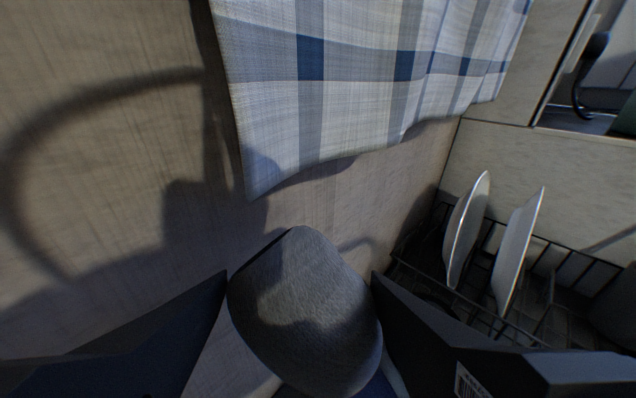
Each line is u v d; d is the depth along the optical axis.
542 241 0.406
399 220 0.391
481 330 0.345
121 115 0.087
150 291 0.120
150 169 0.100
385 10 0.093
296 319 0.091
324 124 0.095
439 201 0.512
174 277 0.127
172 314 0.076
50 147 0.077
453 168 0.467
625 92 0.491
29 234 0.081
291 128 0.083
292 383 0.100
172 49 0.090
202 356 0.167
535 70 0.339
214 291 0.100
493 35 0.180
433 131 0.349
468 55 0.178
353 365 0.098
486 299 0.391
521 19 0.261
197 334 0.089
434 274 0.436
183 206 0.116
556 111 0.489
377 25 0.094
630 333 0.298
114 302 0.110
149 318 0.073
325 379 0.096
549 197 0.378
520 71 0.350
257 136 0.068
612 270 0.356
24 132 0.072
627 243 0.335
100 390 0.052
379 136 0.121
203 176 0.118
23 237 0.080
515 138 0.382
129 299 0.114
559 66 0.326
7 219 0.076
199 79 0.101
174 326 0.075
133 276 0.111
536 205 0.268
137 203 0.101
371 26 0.093
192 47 0.095
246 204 0.145
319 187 0.193
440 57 0.158
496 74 0.285
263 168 0.074
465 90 0.199
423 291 0.403
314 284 0.095
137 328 0.068
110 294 0.107
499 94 0.377
